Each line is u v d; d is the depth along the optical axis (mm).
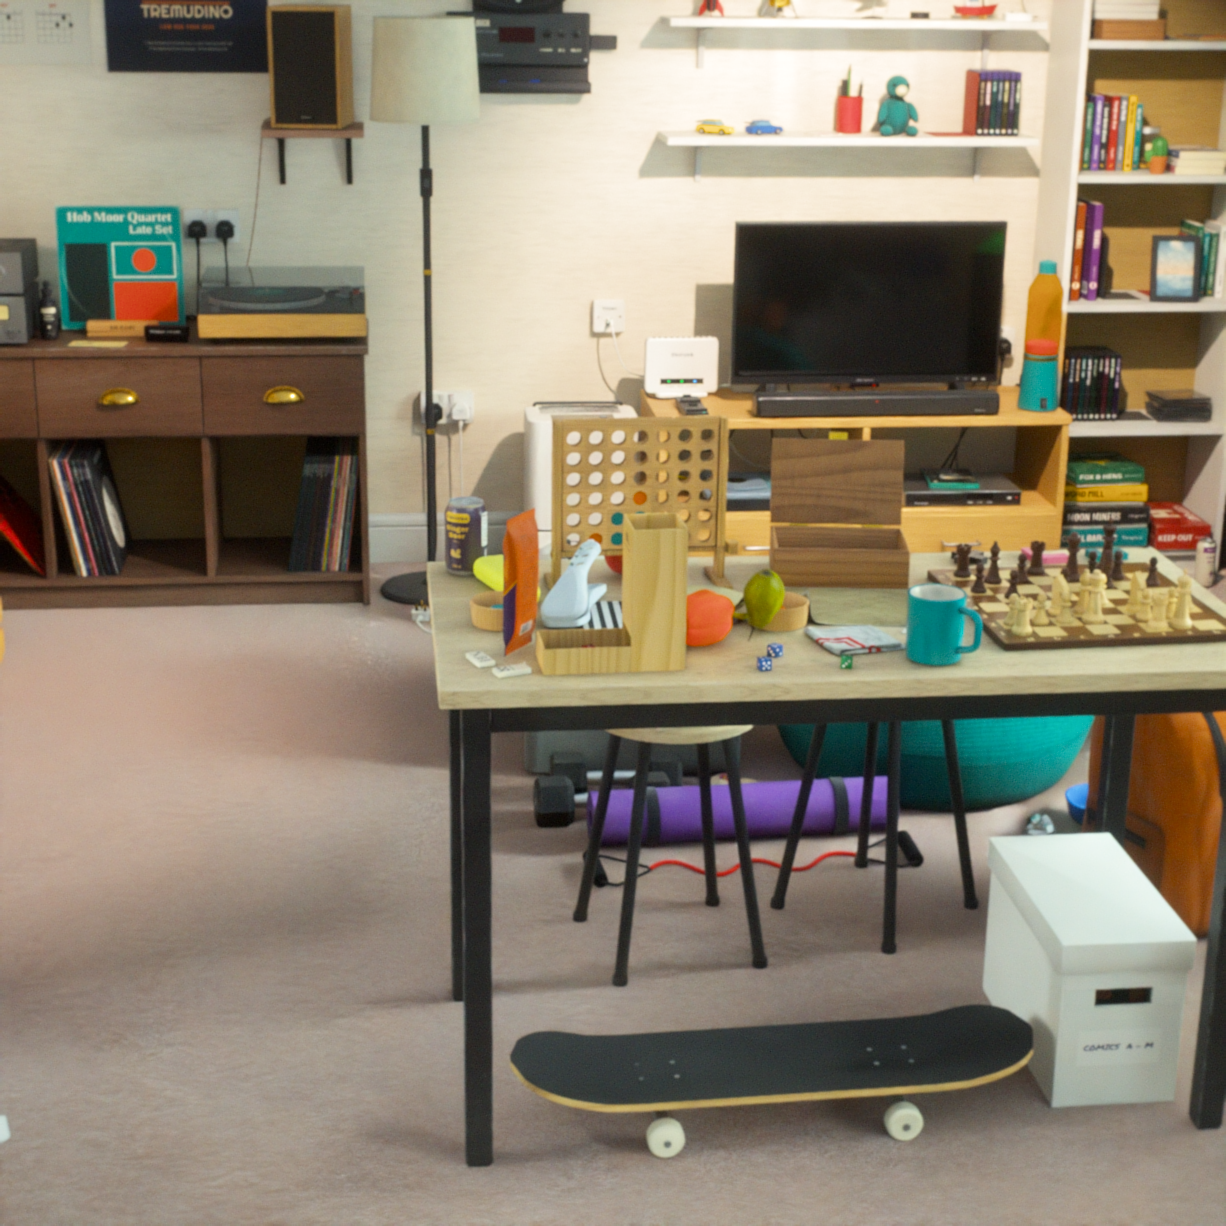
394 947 3714
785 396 5465
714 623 2938
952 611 2879
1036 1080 3309
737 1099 3067
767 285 5538
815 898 3926
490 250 5745
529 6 5522
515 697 2802
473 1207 2960
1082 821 4202
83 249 5400
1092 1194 3011
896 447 3349
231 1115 3181
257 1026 3439
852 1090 3091
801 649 2966
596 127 5675
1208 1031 3123
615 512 3195
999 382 5970
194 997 3530
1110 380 5866
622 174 5722
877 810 4160
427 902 3888
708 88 5676
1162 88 5784
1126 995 3335
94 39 5461
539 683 2817
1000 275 5601
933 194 5835
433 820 4245
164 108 5534
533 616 2941
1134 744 3753
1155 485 6145
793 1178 3040
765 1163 3076
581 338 5849
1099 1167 3078
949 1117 3203
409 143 5632
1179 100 5800
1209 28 5748
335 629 5396
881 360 5637
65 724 4728
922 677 2862
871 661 2921
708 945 3737
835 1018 3491
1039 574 3281
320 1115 3184
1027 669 2898
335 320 5335
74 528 5470
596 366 5879
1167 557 5962
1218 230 5809
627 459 3173
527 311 5809
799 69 5688
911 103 5599
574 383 5887
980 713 2928
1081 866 3411
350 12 5456
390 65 5182
